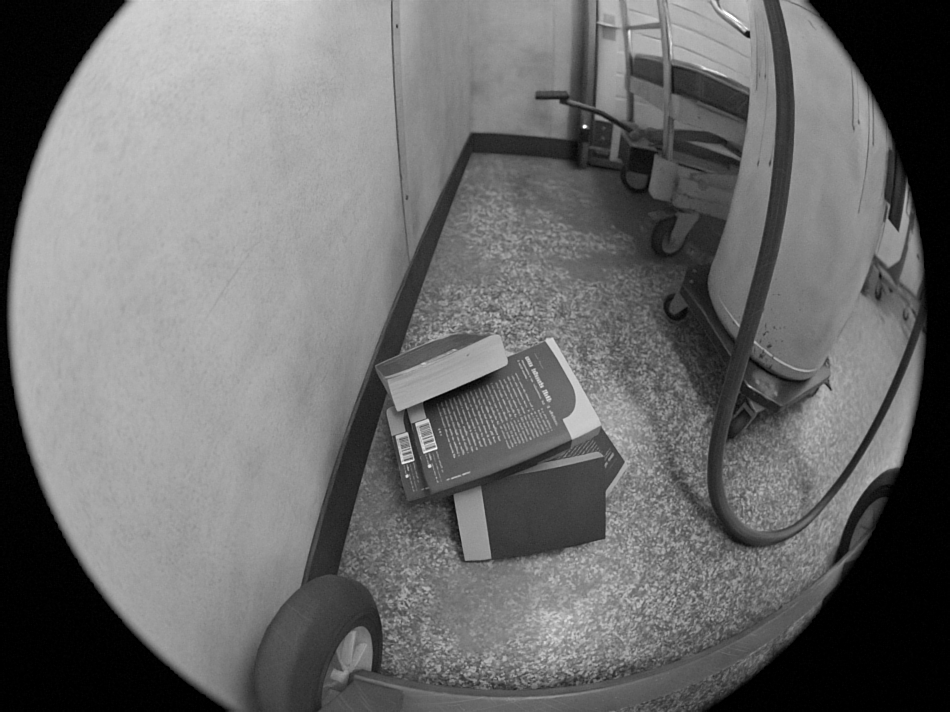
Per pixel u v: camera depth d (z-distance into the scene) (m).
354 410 0.444
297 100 0.244
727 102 0.491
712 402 0.531
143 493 0.108
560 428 0.324
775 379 0.415
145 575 0.078
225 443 0.200
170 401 0.149
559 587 0.342
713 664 0.110
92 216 0.079
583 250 0.873
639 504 0.418
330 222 0.352
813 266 0.298
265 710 0.057
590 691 0.138
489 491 0.368
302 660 0.116
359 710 0.098
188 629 0.085
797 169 0.271
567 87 1.174
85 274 0.080
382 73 0.409
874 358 0.511
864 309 0.706
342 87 0.315
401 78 0.478
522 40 1.069
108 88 0.056
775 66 0.164
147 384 0.130
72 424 0.064
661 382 0.575
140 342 0.126
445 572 0.366
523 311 0.713
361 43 0.325
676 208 0.765
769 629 0.105
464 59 1.032
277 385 0.275
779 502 0.349
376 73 0.390
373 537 0.399
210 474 0.177
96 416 0.084
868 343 0.568
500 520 0.363
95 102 0.051
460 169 1.148
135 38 0.054
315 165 0.302
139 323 0.125
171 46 0.088
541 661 0.258
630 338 0.655
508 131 1.338
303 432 0.319
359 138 0.387
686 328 0.670
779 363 0.398
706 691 0.114
